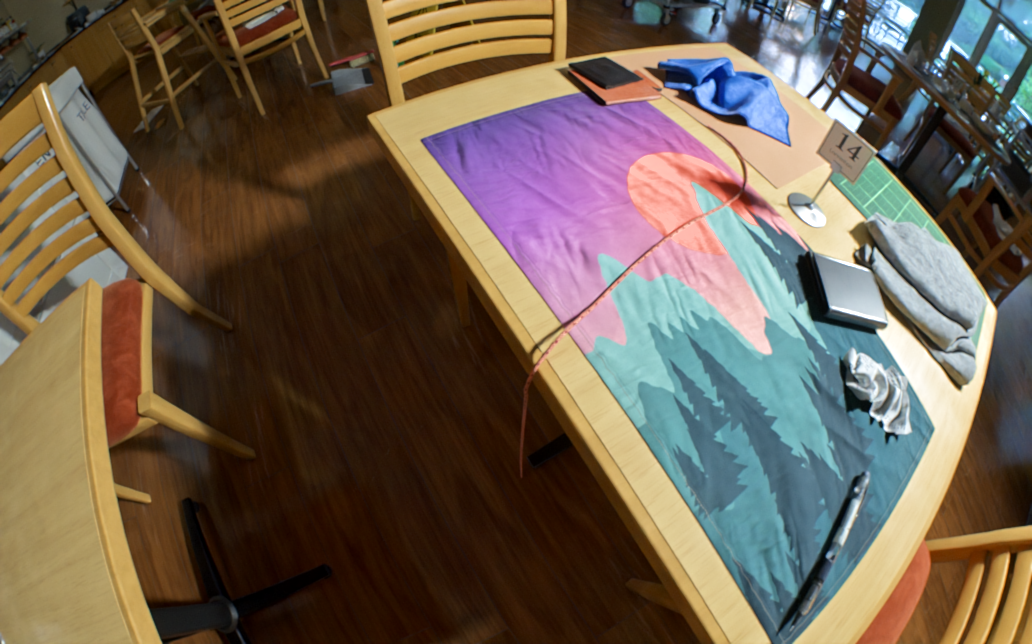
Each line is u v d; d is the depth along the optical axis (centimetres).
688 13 259.4
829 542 22.6
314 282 124.1
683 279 34.9
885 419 26.5
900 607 32.6
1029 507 57.3
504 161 42.7
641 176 41.5
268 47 237.2
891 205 41.7
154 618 46.8
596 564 84.2
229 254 132.2
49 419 28.4
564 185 40.7
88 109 119.6
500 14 80.8
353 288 122.4
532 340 32.5
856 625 18.4
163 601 74.2
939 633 50.9
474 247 37.0
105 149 132.7
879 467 24.9
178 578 78.5
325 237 133.1
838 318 31.5
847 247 37.3
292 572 83.0
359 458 97.9
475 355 110.9
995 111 125.4
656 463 27.4
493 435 100.5
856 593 19.9
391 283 122.8
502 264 36.0
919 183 161.2
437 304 118.8
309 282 124.2
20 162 40.1
